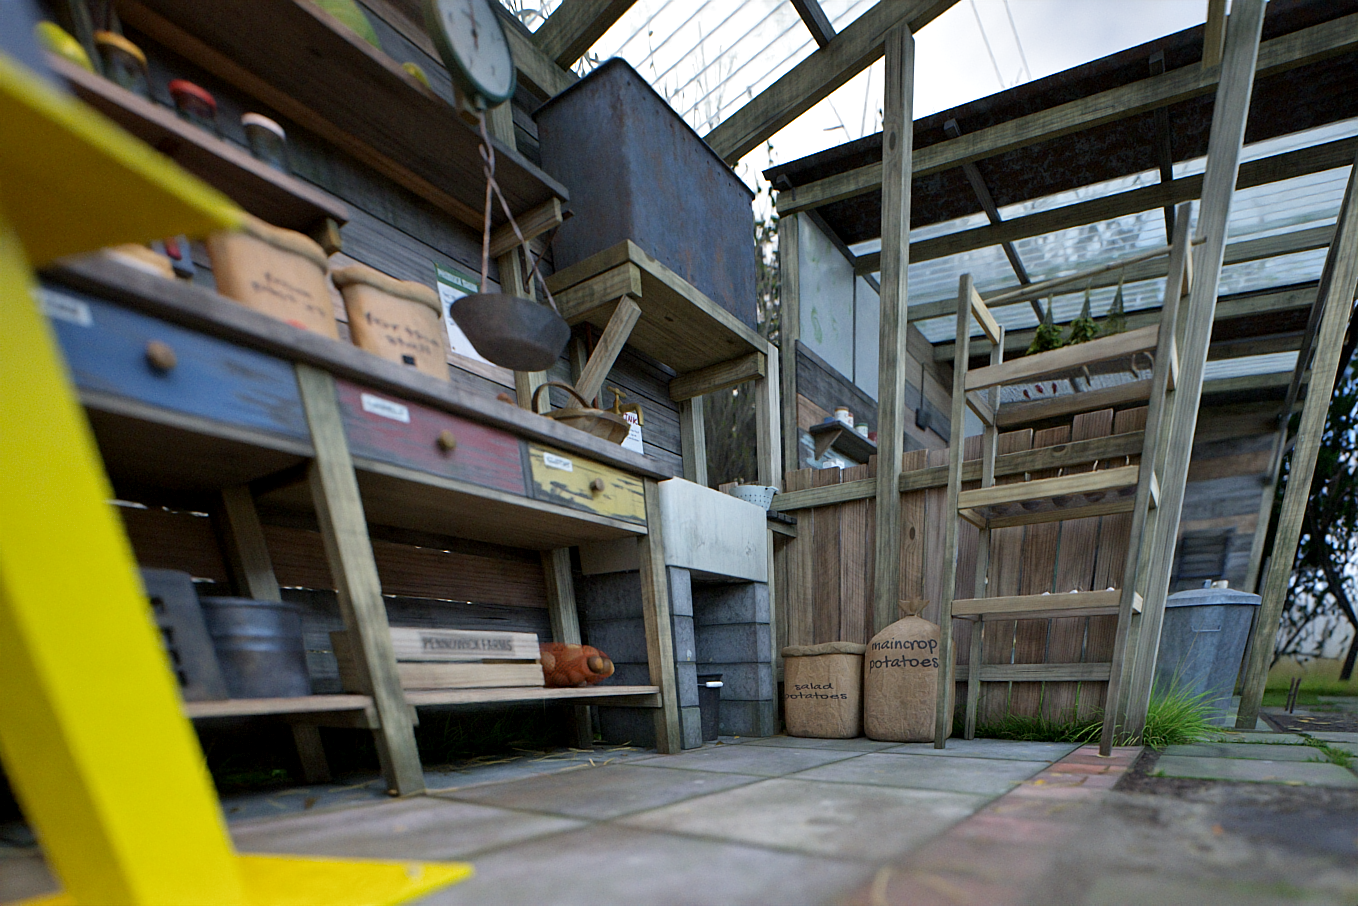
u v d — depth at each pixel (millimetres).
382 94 1460
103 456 1190
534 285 2087
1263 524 5259
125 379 992
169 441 1119
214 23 1297
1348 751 2016
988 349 4329
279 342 1109
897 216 2085
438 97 1487
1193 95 2277
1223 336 4158
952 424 1875
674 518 2040
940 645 2090
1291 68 2150
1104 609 2114
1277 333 4051
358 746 1872
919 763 1885
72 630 588
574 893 809
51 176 539
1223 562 5412
